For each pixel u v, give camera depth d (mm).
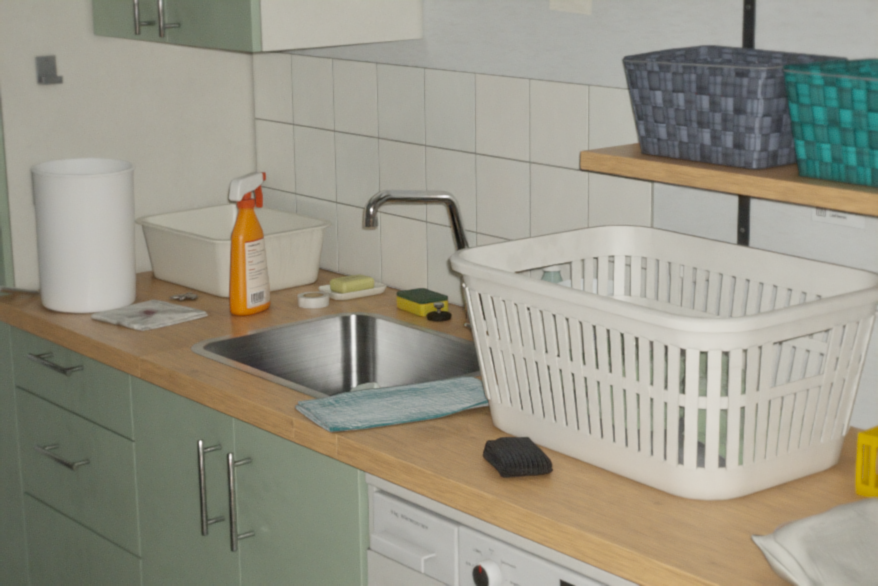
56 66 3397
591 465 2327
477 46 3104
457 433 2476
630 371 2190
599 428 2280
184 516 2971
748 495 2201
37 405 3382
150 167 3574
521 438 2358
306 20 3043
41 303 3331
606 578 2120
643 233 2646
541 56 2973
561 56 2934
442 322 3131
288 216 3562
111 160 3345
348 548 2575
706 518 2122
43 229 3225
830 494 2200
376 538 2458
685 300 2581
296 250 3406
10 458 3529
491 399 2474
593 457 2309
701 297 2554
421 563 2380
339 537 2590
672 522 2110
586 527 2098
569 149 2943
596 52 2865
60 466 3342
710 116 2394
